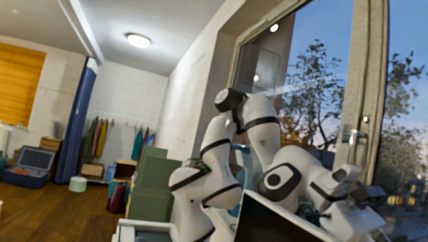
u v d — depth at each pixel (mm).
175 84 3237
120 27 2482
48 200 2638
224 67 1670
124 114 4238
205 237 688
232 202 689
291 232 341
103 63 4063
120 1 1902
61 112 3865
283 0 1142
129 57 3629
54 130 3671
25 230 1826
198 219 700
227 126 826
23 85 3687
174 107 2844
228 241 830
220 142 782
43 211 2313
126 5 1959
